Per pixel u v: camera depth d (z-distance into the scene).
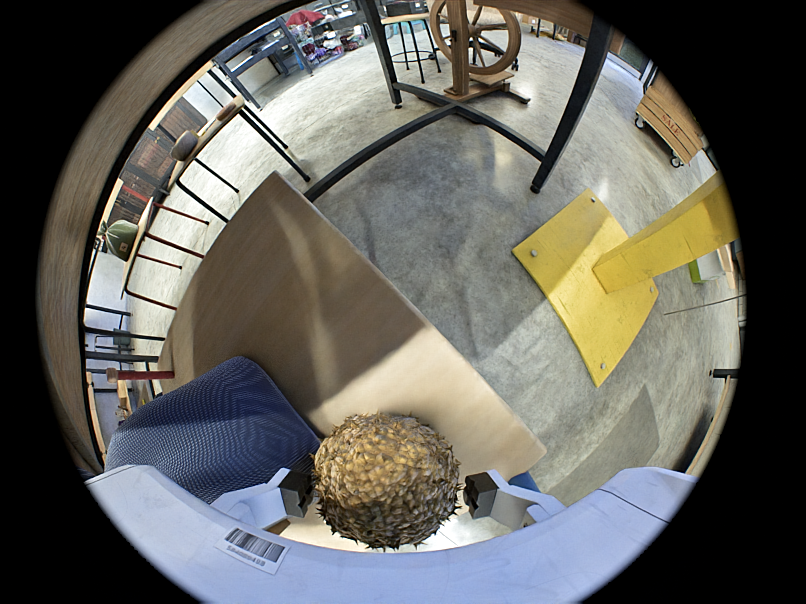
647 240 0.217
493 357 0.510
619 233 0.440
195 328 0.175
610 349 0.404
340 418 0.123
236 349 0.152
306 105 0.985
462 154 0.638
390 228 0.640
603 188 0.485
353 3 0.735
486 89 0.625
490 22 0.348
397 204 0.651
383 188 0.676
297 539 0.107
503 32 0.937
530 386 0.470
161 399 0.060
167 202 1.486
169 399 0.063
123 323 1.374
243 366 0.121
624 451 0.303
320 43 0.980
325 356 0.133
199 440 0.058
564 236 0.498
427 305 0.574
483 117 0.473
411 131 0.536
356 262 0.139
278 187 0.176
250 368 0.124
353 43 1.115
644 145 0.401
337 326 0.134
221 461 0.056
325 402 0.127
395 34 1.230
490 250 0.560
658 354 0.331
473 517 0.053
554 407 0.437
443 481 0.060
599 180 0.493
